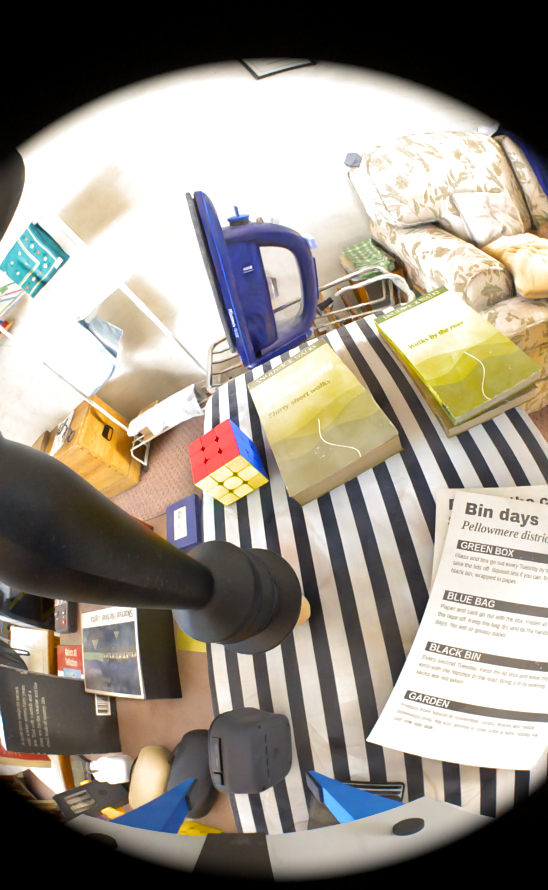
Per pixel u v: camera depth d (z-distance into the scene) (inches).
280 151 30.97
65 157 21.96
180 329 59.86
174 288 51.76
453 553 8.18
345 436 11.29
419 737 5.76
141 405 75.60
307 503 11.91
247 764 5.61
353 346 14.73
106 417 68.34
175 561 4.89
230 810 7.88
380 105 20.89
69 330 44.60
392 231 35.69
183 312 56.63
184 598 5.05
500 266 22.54
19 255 29.31
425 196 26.20
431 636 7.31
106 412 64.42
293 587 7.16
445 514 9.00
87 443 60.53
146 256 44.81
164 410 60.03
